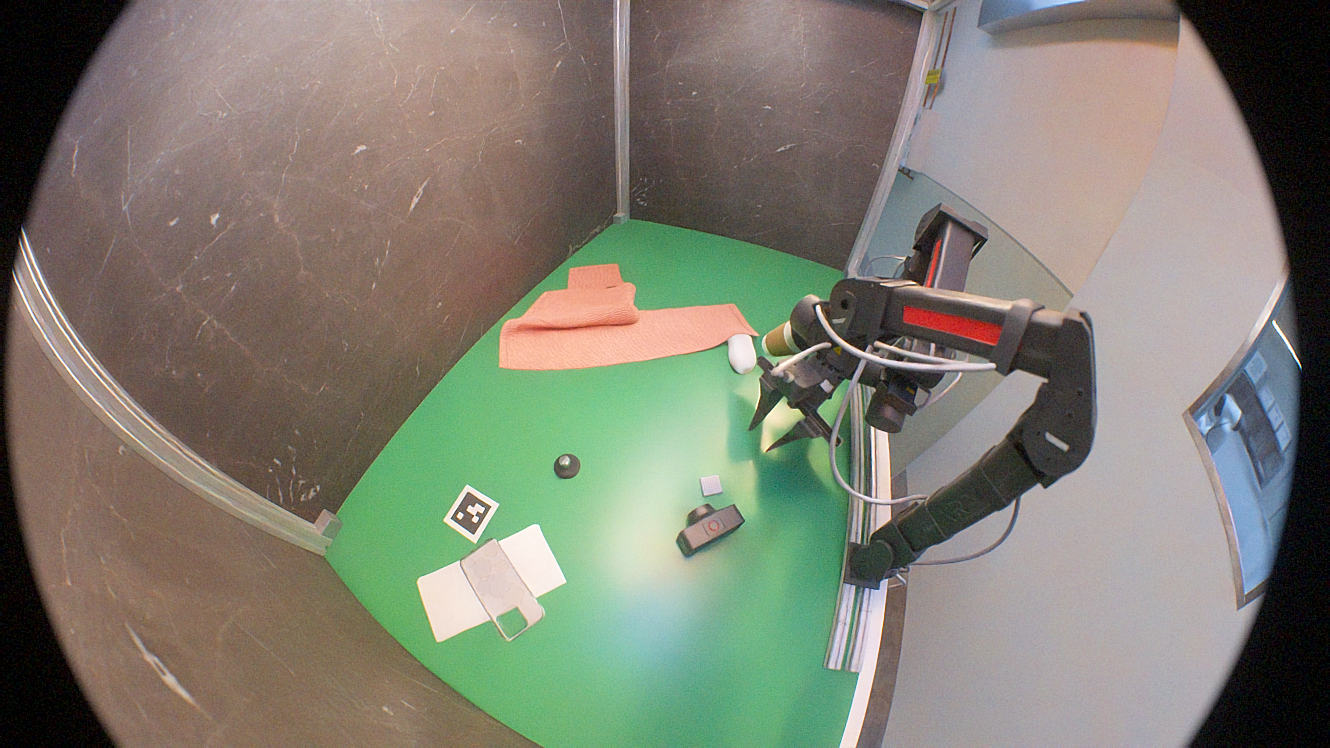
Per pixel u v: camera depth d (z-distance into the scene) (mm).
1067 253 409
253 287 217
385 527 419
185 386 139
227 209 145
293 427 320
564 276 917
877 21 400
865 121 638
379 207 370
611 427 583
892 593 837
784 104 706
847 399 325
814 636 346
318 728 75
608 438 568
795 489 507
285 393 300
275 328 266
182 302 120
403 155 365
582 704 290
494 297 735
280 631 132
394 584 360
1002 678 265
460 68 361
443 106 381
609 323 756
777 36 553
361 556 376
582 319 740
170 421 117
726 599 393
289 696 79
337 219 309
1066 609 210
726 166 933
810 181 856
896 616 752
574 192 878
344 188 298
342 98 219
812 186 865
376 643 257
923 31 344
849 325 319
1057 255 450
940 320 216
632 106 869
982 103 679
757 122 782
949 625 516
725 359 704
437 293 563
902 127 575
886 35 419
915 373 337
